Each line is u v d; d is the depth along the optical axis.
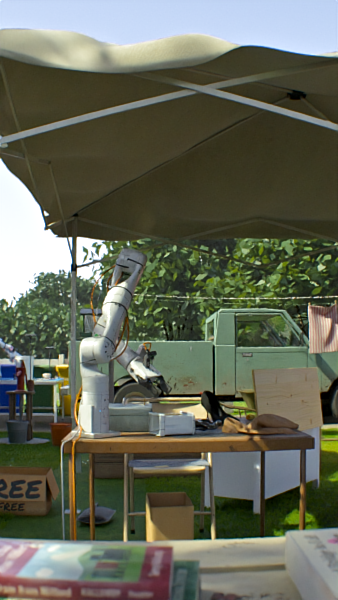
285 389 4.361
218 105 2.946
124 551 0.566
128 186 3.922
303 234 4.324
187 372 9.586
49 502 4.087
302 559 0.554
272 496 4.469
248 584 0.617
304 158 3.564
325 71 2.000
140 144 2.922
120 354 2.388
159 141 2.978
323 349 8.021
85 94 2.382
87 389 2.225
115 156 3.012
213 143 3.514
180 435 2.271
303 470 2.174
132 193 3.963
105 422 2.224
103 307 2.355
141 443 2.142
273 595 0.581
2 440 7.783
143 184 3.904
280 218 4.256
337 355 9.688
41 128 1.804
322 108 3.235
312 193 3.839
